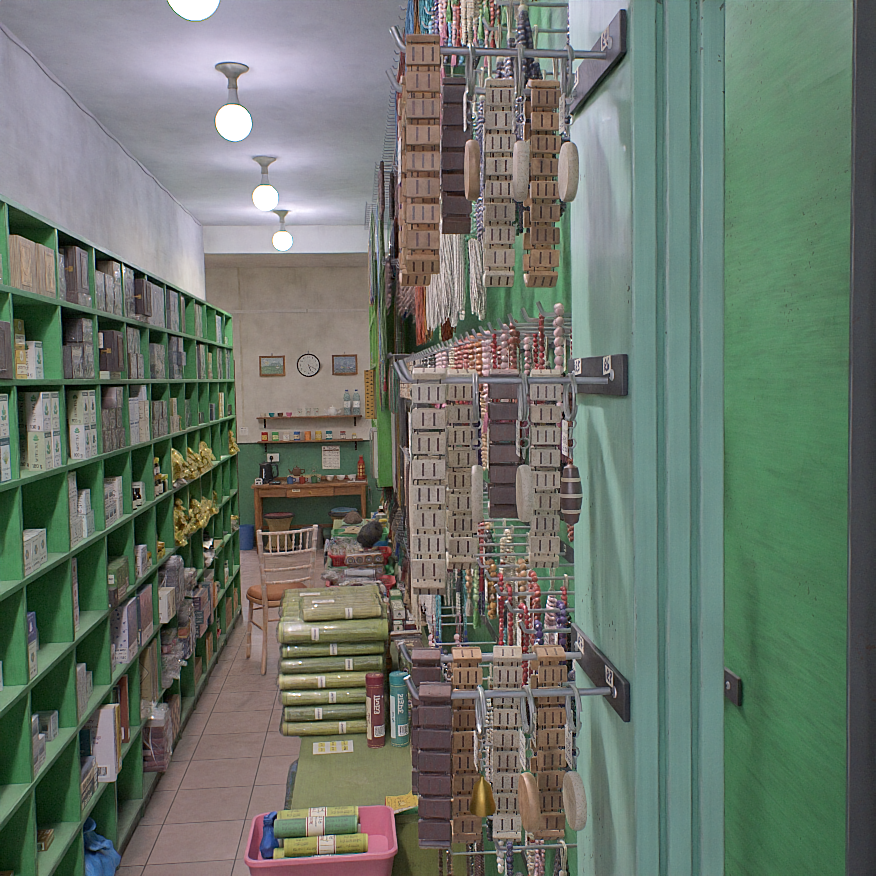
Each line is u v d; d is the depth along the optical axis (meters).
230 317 7.512
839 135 0.580
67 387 3.555
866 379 0.445
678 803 0.518
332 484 10.348
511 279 0.588
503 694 0.539
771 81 0.671
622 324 0.517
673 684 0.513
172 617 4.648
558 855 1.247
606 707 0.571
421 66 0.526
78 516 3.432
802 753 0.649
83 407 3.376
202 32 3.457
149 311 4.339
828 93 0.593
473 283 1.607
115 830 3.674
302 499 10.810
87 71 3.867
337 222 7.668
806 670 0.640
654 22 0.490
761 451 0.702
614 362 0.520
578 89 0.586
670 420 0.504
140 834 3.972
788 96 0.646
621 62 0.507
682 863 0.520
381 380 4.637
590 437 0.593
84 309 3.390
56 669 3.178
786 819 0.677
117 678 3.724
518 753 0.601
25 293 2.785
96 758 3.520
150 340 4.870
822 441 0.610
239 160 5.460
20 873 2.767
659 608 0.514
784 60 0.651
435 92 0.504
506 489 0.591
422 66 0.526
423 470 0.515
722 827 0.521
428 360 2.214
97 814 3.664
